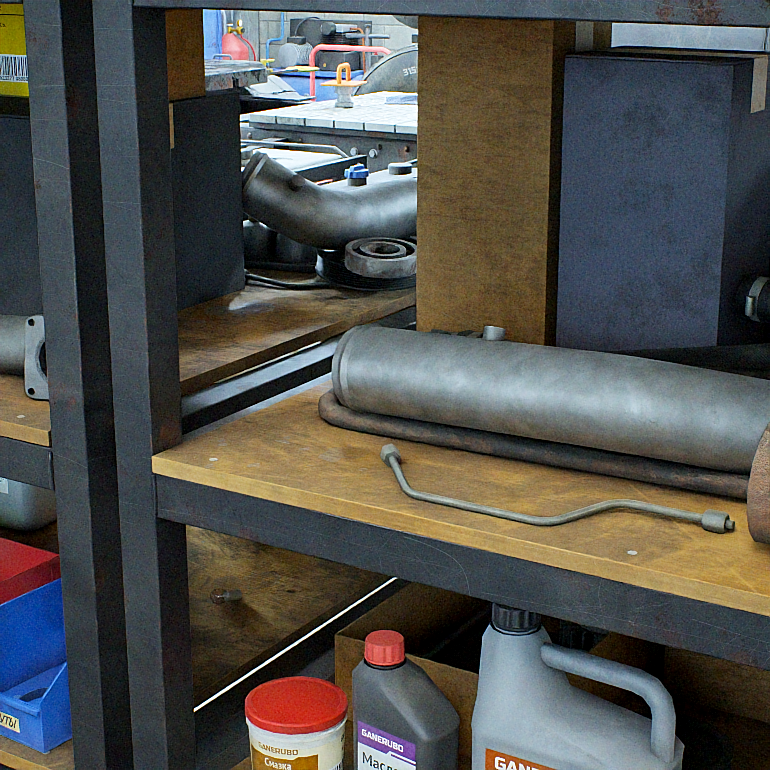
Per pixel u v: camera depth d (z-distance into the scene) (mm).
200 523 1515
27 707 1750
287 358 1937
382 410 1551
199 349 1911
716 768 1664
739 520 1355
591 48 1813
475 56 1783
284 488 1441
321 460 1510
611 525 1345
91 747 1688
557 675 1457
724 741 1720
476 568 1350
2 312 1993
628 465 1436
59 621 1956
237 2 1338
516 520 1351
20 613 1897
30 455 1624
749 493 1240
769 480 1231
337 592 2193
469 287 1864
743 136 1681
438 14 1236
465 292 1869
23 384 1764
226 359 1866
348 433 1591
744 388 1372
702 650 1249
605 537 1318
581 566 1287
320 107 5825
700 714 1849
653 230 1717
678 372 1378
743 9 1102
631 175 1715
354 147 5477
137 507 1557
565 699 1458
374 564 1410
